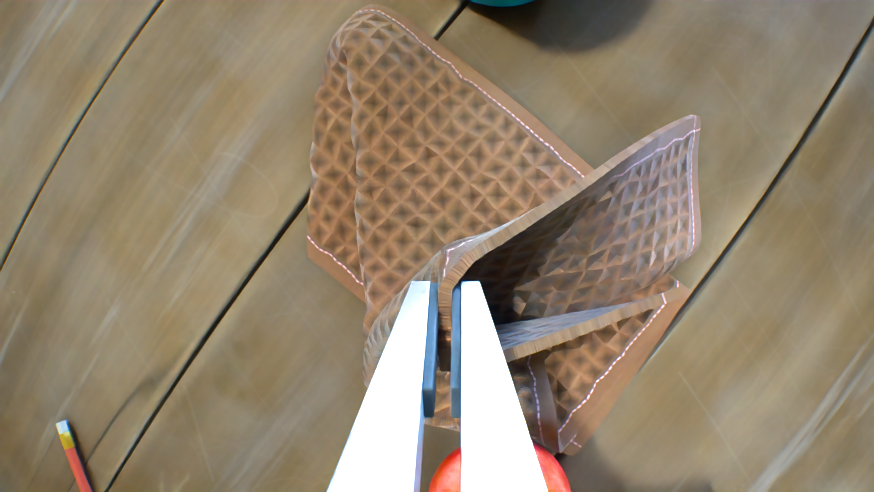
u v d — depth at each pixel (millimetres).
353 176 238
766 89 222
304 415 248
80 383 266
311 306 248
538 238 155
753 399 221
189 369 256
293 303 249
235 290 254
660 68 229
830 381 216
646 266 200
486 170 229
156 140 261
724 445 222
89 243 266
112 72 270
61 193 269
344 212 240
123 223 263
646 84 230
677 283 223
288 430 249
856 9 215
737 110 224
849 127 216
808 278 218
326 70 241
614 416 229
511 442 82
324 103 241
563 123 234
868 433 212
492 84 235
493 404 89
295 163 250
